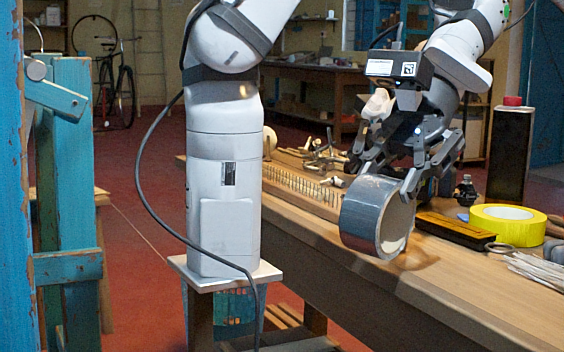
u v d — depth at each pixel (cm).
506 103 110.2
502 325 66.8
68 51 817.8
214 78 72.5
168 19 900.2
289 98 792.3
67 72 126.9
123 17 871.4
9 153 57.2
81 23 847.9
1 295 59.4
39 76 121.8
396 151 77.4
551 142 575.3
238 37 68.8
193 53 73.7
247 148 73.6
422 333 81.7
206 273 75.4
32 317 61.1
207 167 73.3
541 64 543.8
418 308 77.6
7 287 59.5
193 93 75.5
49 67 125.1
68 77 127.2
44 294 176.1
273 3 69.3
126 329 227.7
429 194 116.3
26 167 58.5
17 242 59.1
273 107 814.6
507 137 104.8
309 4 819.6
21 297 60.3
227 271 75.8
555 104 567.8
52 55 164.1
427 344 80.9
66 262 132.3
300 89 834.6
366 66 72.5
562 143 583.3
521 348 62.7
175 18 904.4
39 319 206.4
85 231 135.2
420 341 82.2
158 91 915.7
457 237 94.4
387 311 88.5
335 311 101.2
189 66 76.3
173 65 917.6
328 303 103.1
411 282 79.1
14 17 55.0
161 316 240.1
